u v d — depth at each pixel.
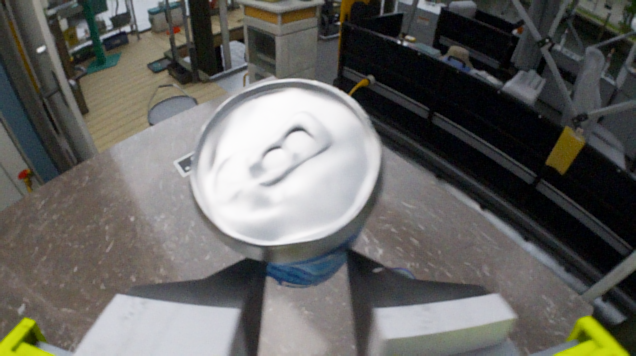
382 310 0.072
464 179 1.943
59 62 0.624
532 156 1.524
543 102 2.880
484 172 1.852
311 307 0.449
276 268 0.164
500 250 0.524
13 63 0.873
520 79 1.640
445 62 1.672
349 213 0.093
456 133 1.887
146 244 0.506
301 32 1.230
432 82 1.835
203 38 2.787
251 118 0.110
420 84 1.905
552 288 0.456
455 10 2.942
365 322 0.085
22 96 0.905
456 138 1.906
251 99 0.115
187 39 2.392
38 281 0.413
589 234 1.376
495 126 1.622
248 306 0.084
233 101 0.112
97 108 2.423
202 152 0.106
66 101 0.728
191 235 0.529
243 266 0.108
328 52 3.254
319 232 0.091
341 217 0.094
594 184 1.255
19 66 0.968
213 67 3.079
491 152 1.743
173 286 0.083
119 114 2.337
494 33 2.648
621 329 0.948
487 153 1.770
